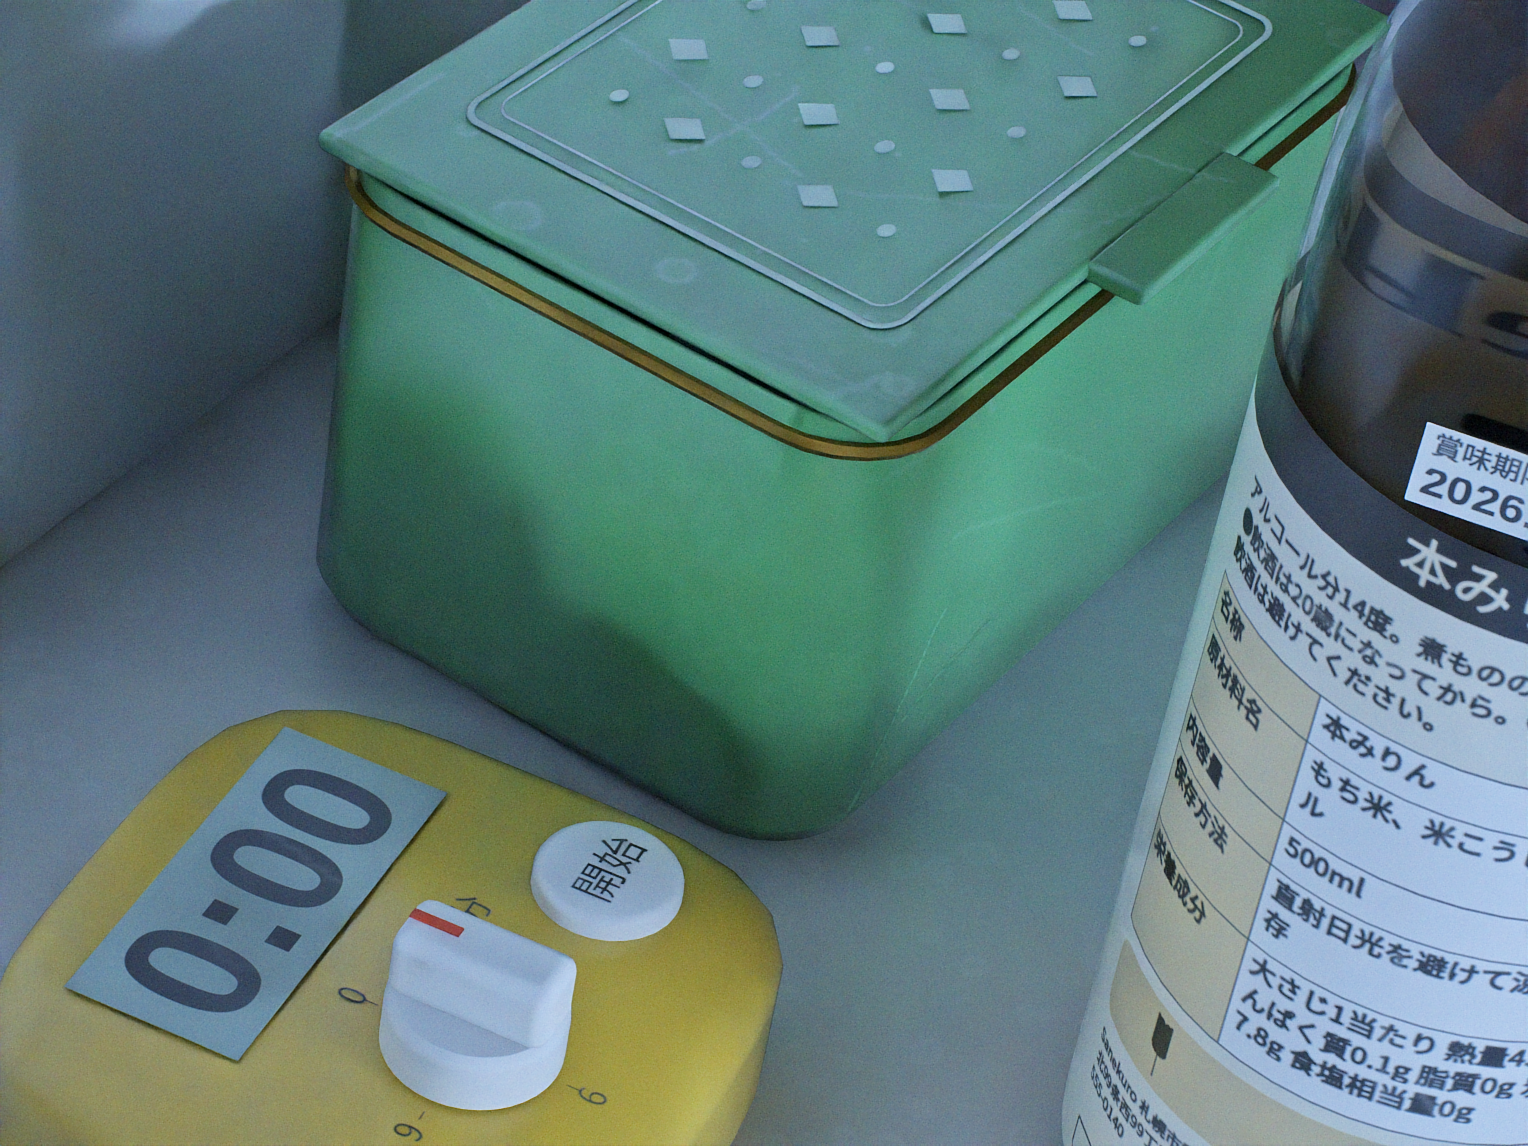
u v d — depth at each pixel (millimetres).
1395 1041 460
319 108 612
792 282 535
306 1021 497
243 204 605
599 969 510
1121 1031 491
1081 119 574
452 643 577
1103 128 573
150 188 581
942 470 538
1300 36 598
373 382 562
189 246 597
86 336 583
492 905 516
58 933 503
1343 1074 465
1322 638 440
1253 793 457
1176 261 552
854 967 554
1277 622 446
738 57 573
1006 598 580
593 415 542
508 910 515
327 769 529
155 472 610
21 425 578
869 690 553
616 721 566
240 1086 488
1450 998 455
